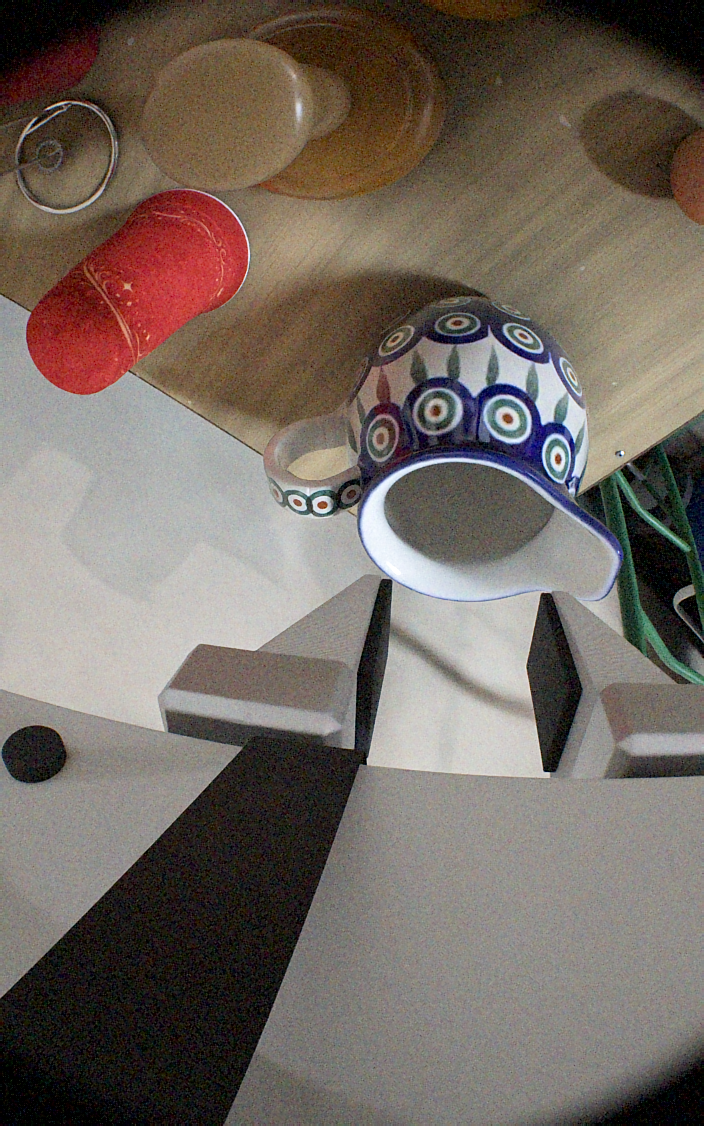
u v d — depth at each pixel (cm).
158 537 52.3
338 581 63.9
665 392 26.4
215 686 5.5
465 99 17.1
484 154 19.2
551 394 19.8
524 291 24.4
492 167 19.7
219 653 6.0
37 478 46.4
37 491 45.9
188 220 21.6
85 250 25.8
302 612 58.9
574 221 20.7
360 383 22.8
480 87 16.5
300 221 23.6
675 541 84.8
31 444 47.2
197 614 51.3
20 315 51.7
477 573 23.6
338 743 5.3
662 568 137.8
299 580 60.6
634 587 57.0
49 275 27.2
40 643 40.7
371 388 21.7
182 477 57.0
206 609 52.2
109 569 47.6
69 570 45.1
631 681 6.2
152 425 57.4
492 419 19.0
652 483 106.5
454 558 24.9
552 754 7.1
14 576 41.5
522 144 18.3
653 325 23.7
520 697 74.7
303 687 5.5
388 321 27.4
